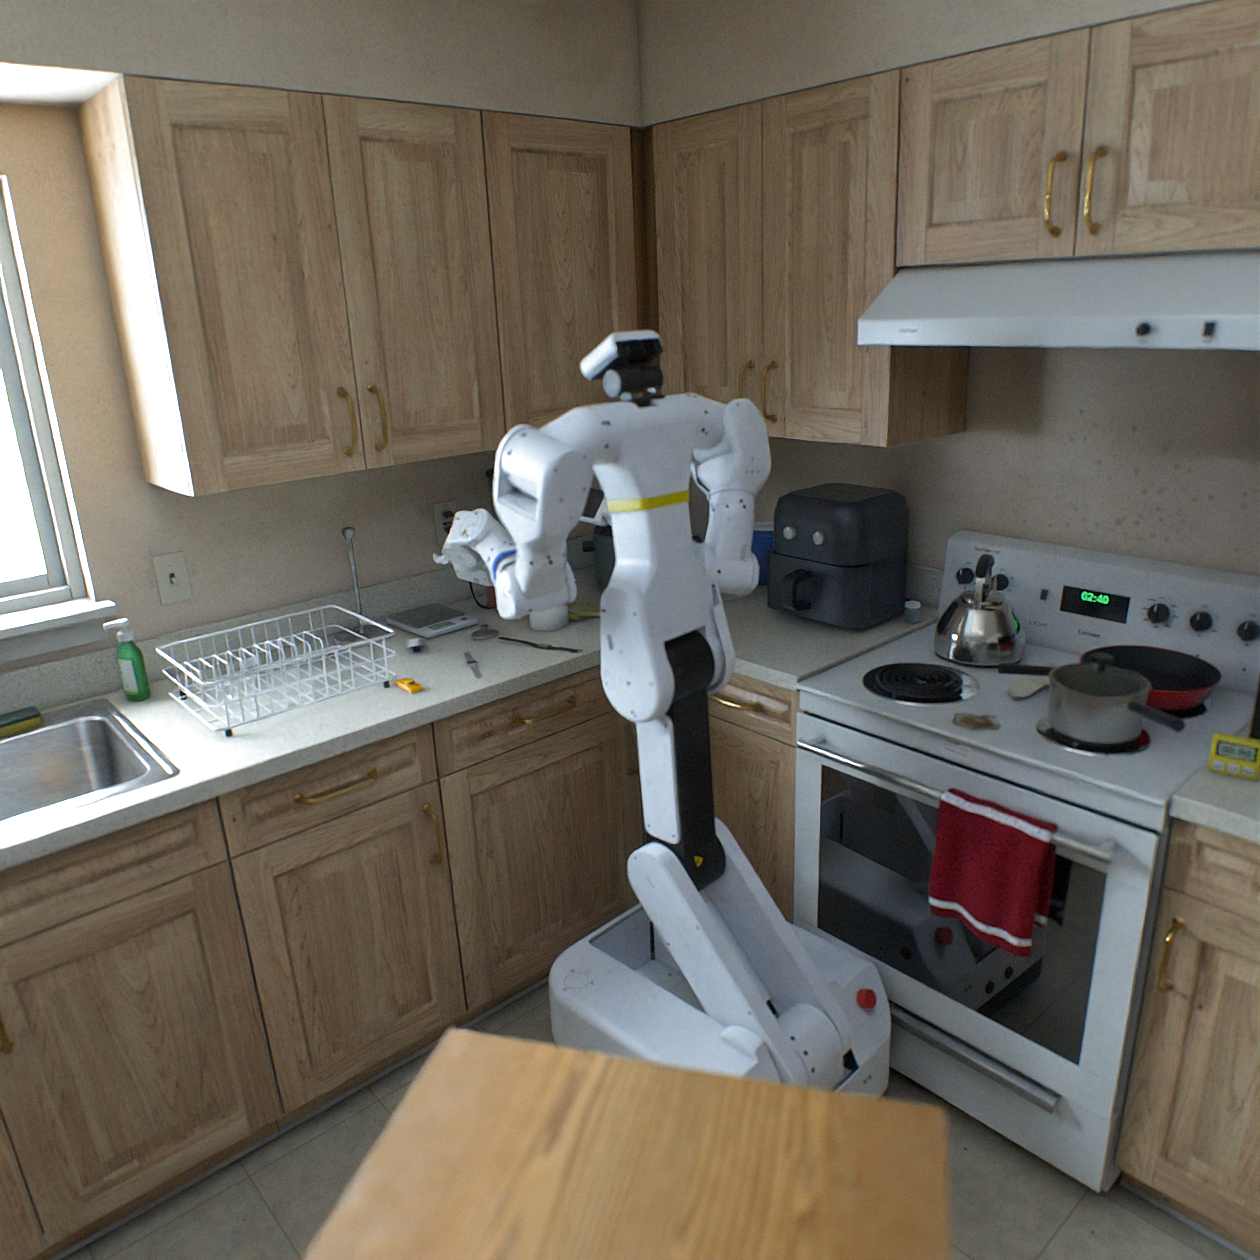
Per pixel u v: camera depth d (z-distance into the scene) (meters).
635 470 1.669
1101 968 1.692
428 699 2.052
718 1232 0.765
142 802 1.659
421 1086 0.926
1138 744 1.726
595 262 2.436
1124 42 1.588
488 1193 0.808
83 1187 1.757
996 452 2.295
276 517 2.360
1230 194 1.537
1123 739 1.703
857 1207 0.781
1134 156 1.628
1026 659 2.155
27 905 1.595
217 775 1.744
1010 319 1.725
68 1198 1.734
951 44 1.808
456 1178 0.824
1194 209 1.575
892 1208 0.778
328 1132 2.094
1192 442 1.966
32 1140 1.669
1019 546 2.261
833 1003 1.880
